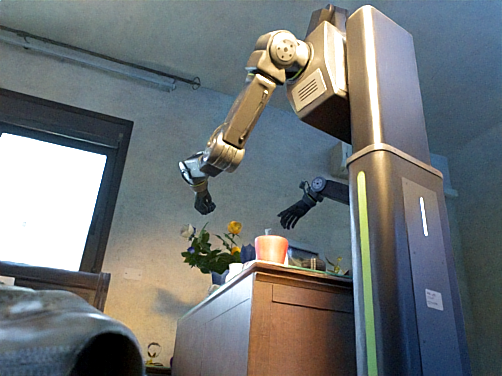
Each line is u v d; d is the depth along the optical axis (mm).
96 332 545
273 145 3710
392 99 994
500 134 3846
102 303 2557
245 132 1162
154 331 2769
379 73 1002
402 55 1098
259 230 3330
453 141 4176
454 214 4134
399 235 807
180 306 2890
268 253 1347
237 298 1358
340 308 1319
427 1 2817
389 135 934
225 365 1335
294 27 3074
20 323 564
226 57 3376
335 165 3757
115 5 3002
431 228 871
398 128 965
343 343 1281
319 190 1665
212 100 3677
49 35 3288
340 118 1165
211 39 3222
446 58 3242
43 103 3124
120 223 2975
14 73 3149
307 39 1212
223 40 3223
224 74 3547
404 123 987
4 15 3143
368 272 797
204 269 2351
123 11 3043
